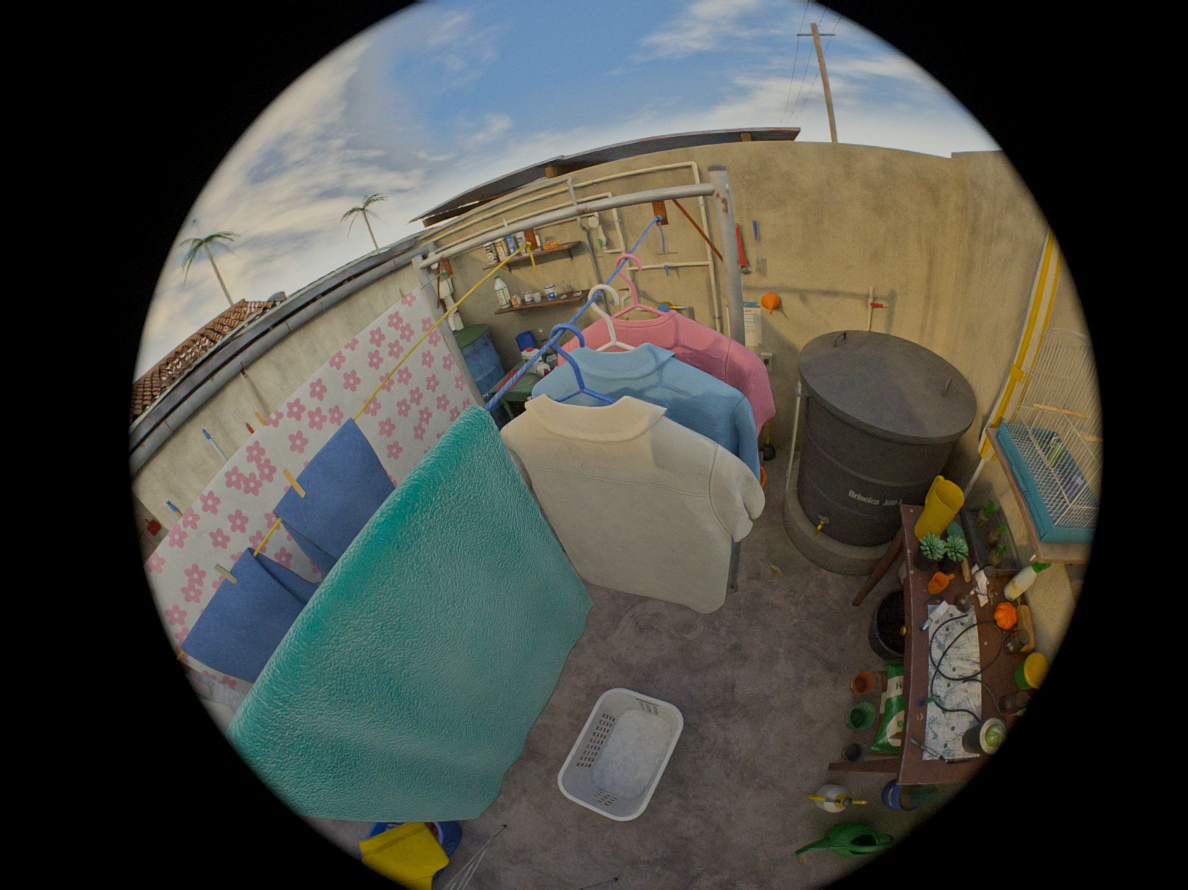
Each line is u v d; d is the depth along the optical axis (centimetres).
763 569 185.6
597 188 173.2
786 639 150.7
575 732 136.9
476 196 242.6
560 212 81.8
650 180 160.3
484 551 34.8
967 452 118.7
